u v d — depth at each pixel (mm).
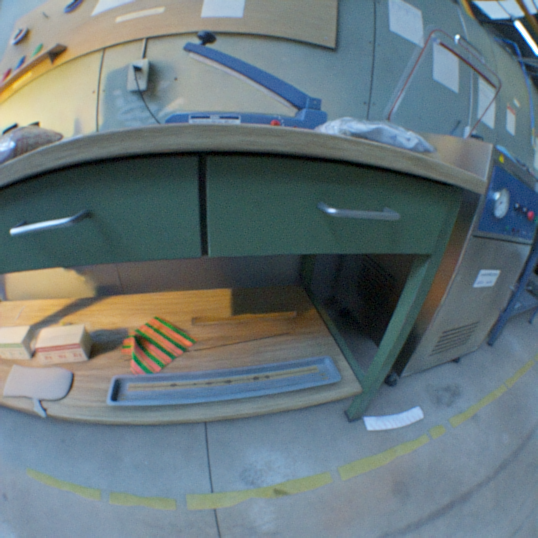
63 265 265
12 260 231
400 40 658
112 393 564
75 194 227
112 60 516
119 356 698
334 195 312
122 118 662
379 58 713
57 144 174
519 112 895
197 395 625
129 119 672
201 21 517
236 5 499
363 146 262
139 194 253
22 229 191
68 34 302
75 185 222
